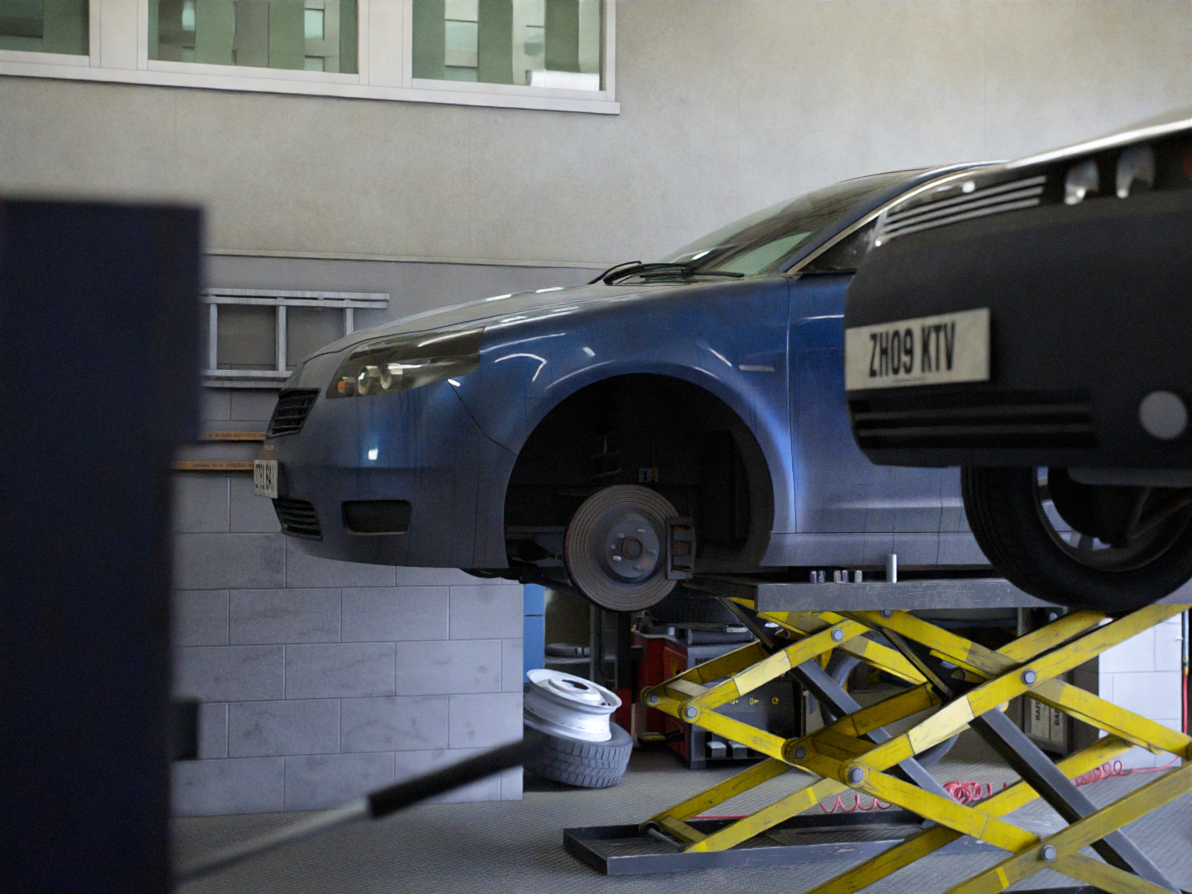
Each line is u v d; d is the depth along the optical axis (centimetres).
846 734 571.2
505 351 499.5
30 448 116.1
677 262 574.8
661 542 521.9
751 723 858.1
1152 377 276.8
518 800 781.8
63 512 116.7
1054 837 544.4
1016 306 295.0
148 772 118.1
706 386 510.8
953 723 545.1
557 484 546.9
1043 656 556.2
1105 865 552.5
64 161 729.9
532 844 693.3
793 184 821.6
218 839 700.0
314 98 759.0
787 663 676.3
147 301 118.2
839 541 526.5
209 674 745.2
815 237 549.6
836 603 522.0
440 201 774.4
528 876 640.5
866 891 621.5
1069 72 862.9
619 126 797.8
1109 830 549.9
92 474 117.2
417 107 771.6
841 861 667.4
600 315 509.1
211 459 745.7
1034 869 542.4
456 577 775.3
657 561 519.8
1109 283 280.9
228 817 742.5
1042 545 402.1
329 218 760.6
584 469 549.4
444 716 773.6
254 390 750.9
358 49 764.6
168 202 118.6
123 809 117.7
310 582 757.3
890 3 835.9
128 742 117.8
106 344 117.5
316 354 562.2
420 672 770.7
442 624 773.5
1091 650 560.9
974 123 848.2
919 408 332.5
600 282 794.5
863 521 528.0
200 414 119.2
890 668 691.8
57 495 116.6
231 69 748.0
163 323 118.5
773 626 880.1
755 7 816.6
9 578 115.7
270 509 752.6
